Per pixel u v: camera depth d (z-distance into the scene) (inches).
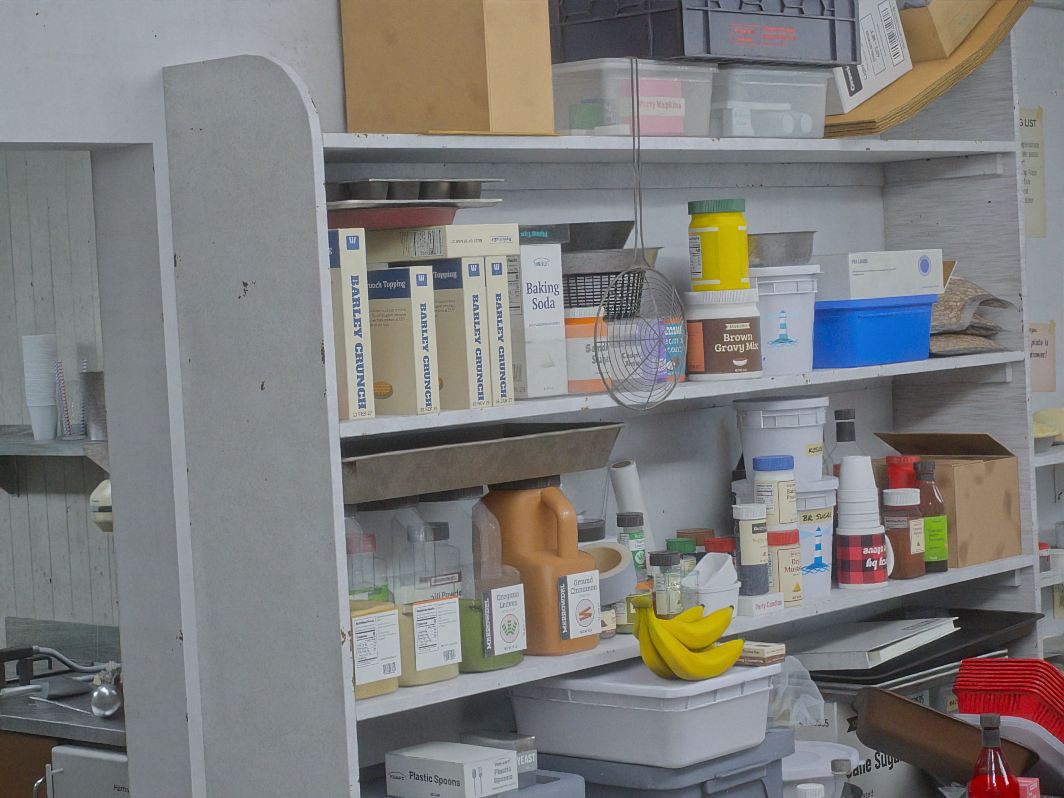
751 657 151.03
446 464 141.78
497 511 150.88
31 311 260.83
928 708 165.18
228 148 137.12
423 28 145.64
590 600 150.57
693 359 161.98
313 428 134.08
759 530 162.66
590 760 149.91
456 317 141.80
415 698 137.96
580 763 150.41
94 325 253.85
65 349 257.35
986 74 186.82
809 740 173.58
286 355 135.12
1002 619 188.37
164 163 140.57
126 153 141.60
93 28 136.92
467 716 158.65
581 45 157.48
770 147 162.83
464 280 141.30
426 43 145.57
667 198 174.13
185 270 140.35
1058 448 197.76
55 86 134.97
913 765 169.15
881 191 193.84
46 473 261.08
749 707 149.85
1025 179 209.72
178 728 142.15
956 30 176.33
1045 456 191.45
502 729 161.08
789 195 184.85
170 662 142.21
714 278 161.20
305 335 133.98
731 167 178.33
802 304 166.37
